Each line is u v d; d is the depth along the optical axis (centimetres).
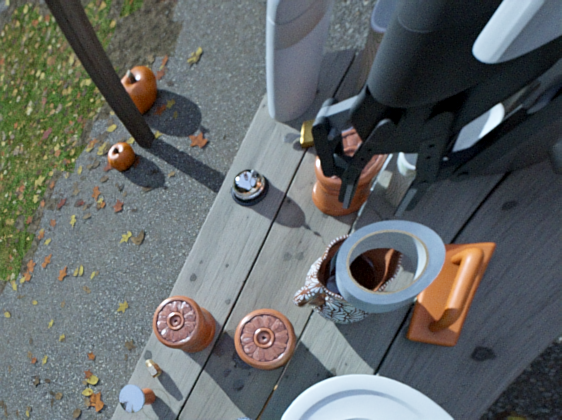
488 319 40.4
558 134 36.3
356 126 20.5
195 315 53.1
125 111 142.0
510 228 40.5
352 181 24.7
